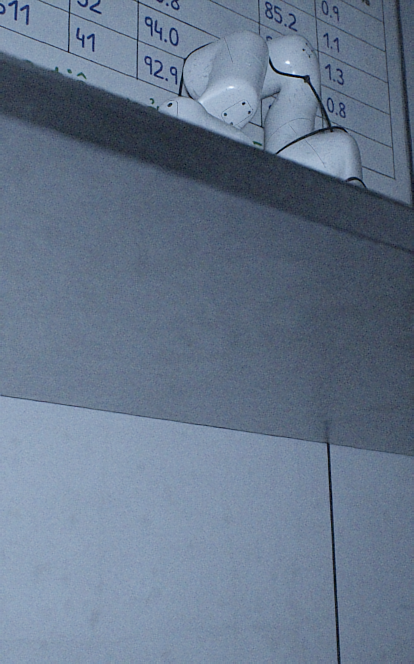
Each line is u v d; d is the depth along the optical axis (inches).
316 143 60.90
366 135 80.65
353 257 33.49
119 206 29.28
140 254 32.98
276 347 43.87
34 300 37.35
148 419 60.87
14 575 52.88
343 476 70.26
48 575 54.11
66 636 53.90
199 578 60.34
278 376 48.81
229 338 42.45
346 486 70.20
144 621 57.18
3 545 52.90
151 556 58.57
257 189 27.77
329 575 67.09
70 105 24.34
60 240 31.73
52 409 56.82
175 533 60.04
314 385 50.66
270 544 64.51
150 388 50.85
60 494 55.79
